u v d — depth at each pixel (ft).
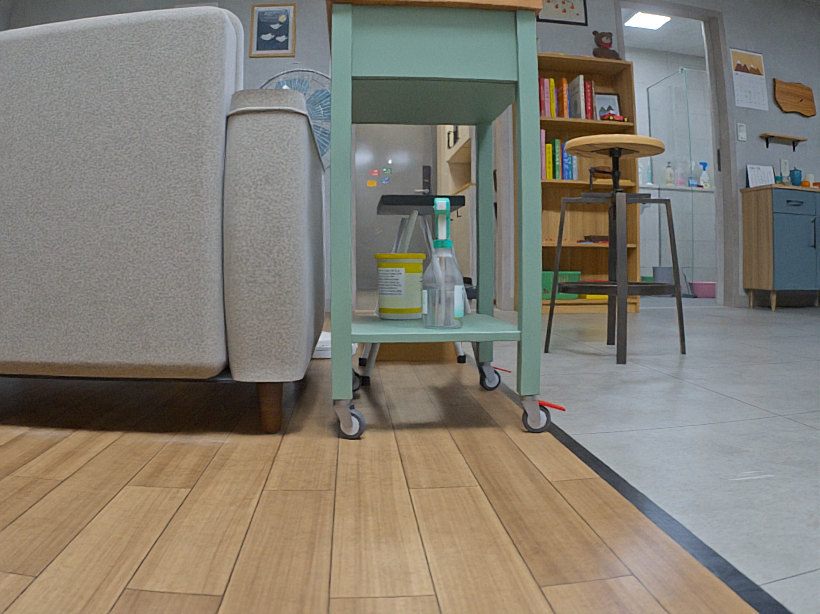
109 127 3.365
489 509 2.528
